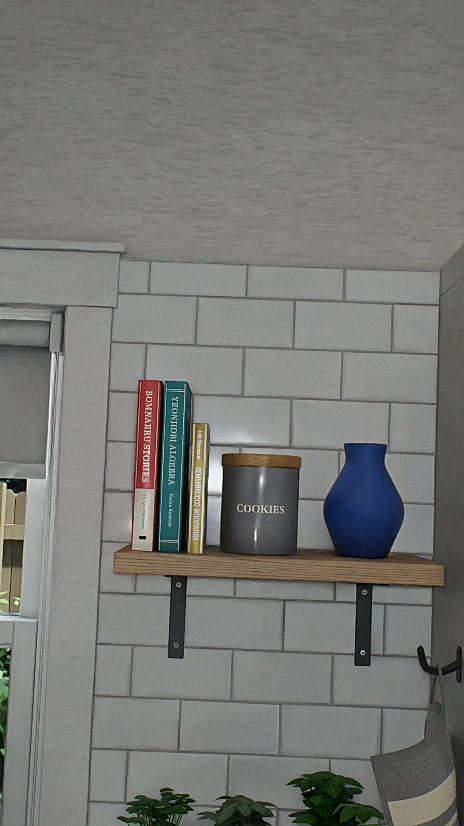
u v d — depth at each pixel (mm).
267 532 1415
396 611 1560
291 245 1610
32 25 1636
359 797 1539
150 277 1600
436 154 1620
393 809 1305
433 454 1579
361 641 1550
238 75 1630
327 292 1597
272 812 1539
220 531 1461
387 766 1312
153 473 1405
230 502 1437
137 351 1589
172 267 1599
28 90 1628
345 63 1631
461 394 1418
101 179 1618
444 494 1505
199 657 1555
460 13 1637
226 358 1589
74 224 1612
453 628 1413
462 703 1345
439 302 1599
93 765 1543
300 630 1558
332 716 1548
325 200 1615
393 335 1592
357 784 1479
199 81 1629
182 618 1553
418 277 1598
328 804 1465
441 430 1544
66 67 1631
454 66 1631
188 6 1638
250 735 1547
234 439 1579
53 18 1637
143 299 1596
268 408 1583
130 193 1616
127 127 1624
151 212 1614
